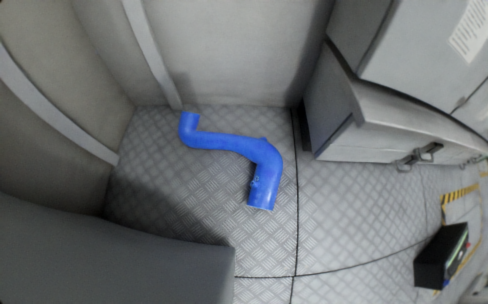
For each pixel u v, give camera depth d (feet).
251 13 0.980
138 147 1.853
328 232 1.449
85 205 1.211
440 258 0.708
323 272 1.270
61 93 0.828
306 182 1.693
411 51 0.455
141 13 0.769
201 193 1.632
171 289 0.339
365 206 1.551
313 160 1.805
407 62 0.529
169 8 0.882
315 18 0.947
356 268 1.232
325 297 1.108
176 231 1.448
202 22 1.056
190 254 0.828
